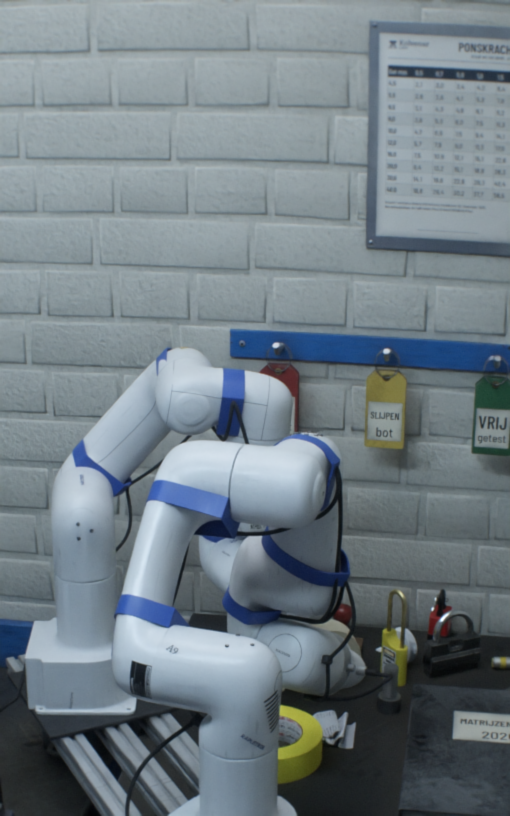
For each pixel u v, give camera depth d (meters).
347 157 1.784
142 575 1.354
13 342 1.979
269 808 1.364
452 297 1.835
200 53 1.766
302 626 1.526
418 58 1.708
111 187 1.862
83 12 1.766
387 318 1.864
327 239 1.836
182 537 1.392
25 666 1.724
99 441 1.761
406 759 1.669
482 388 1.831
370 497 1.975
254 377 1.633
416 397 1.901
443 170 1.763
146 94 1.798
